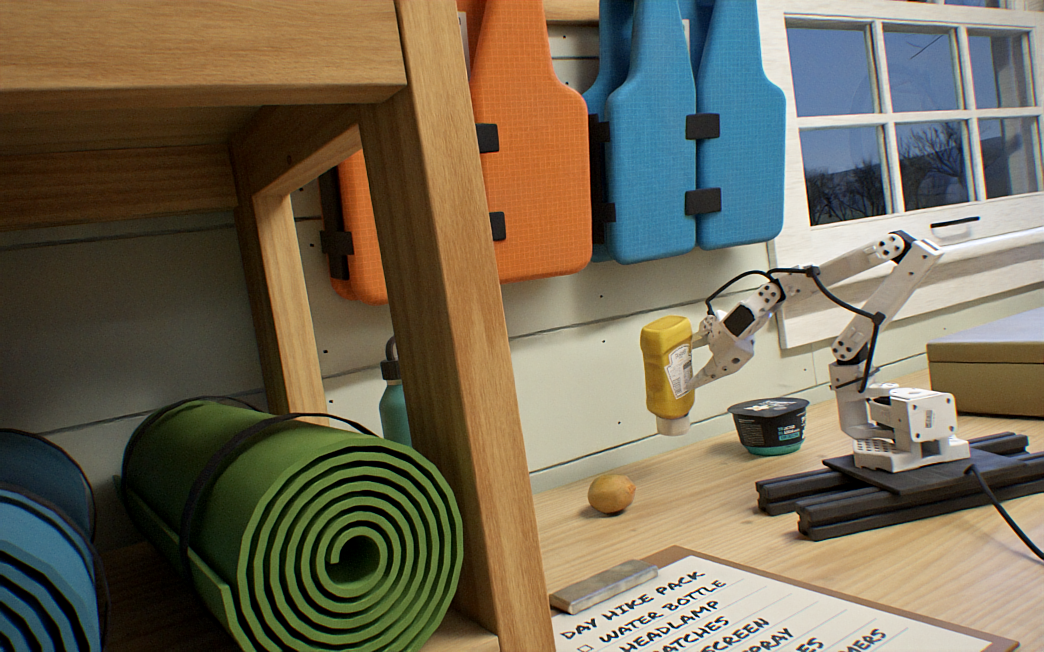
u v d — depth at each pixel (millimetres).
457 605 517
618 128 1004
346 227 846
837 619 584
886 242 805
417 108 451
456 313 461
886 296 811
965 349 1086
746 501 889
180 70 390
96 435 810
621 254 1041
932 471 779
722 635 587
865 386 840
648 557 760
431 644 474
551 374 1092
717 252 1254
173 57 388
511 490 478
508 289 1058
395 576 440
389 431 833
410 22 450
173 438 634
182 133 752
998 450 861
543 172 959
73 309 801
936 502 761
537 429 1078
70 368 799
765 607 621
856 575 661
